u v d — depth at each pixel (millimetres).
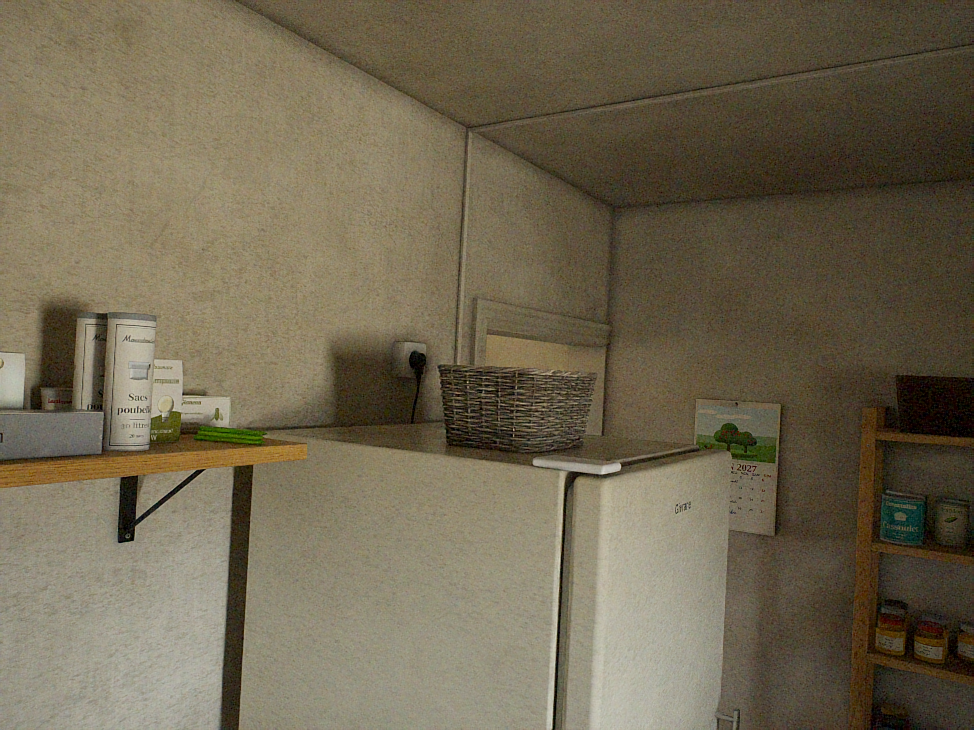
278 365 1388
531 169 2165
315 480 1173
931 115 1634
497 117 1789
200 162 1230
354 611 1118
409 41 1399
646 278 2602
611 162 2112
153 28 1151
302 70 1410
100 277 1095
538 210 2210
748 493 2380
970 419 1849
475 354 1921
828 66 1414
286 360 1404
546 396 1130
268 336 1365
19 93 992
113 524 1126
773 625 2331
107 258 1103
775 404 2348
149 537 1177
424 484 1055
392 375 1666
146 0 1140
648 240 2603
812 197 2316
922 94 1523
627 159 2075
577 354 2722
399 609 1071
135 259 1140
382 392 1641
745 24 1267
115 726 1141
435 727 1029
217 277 1267
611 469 929
